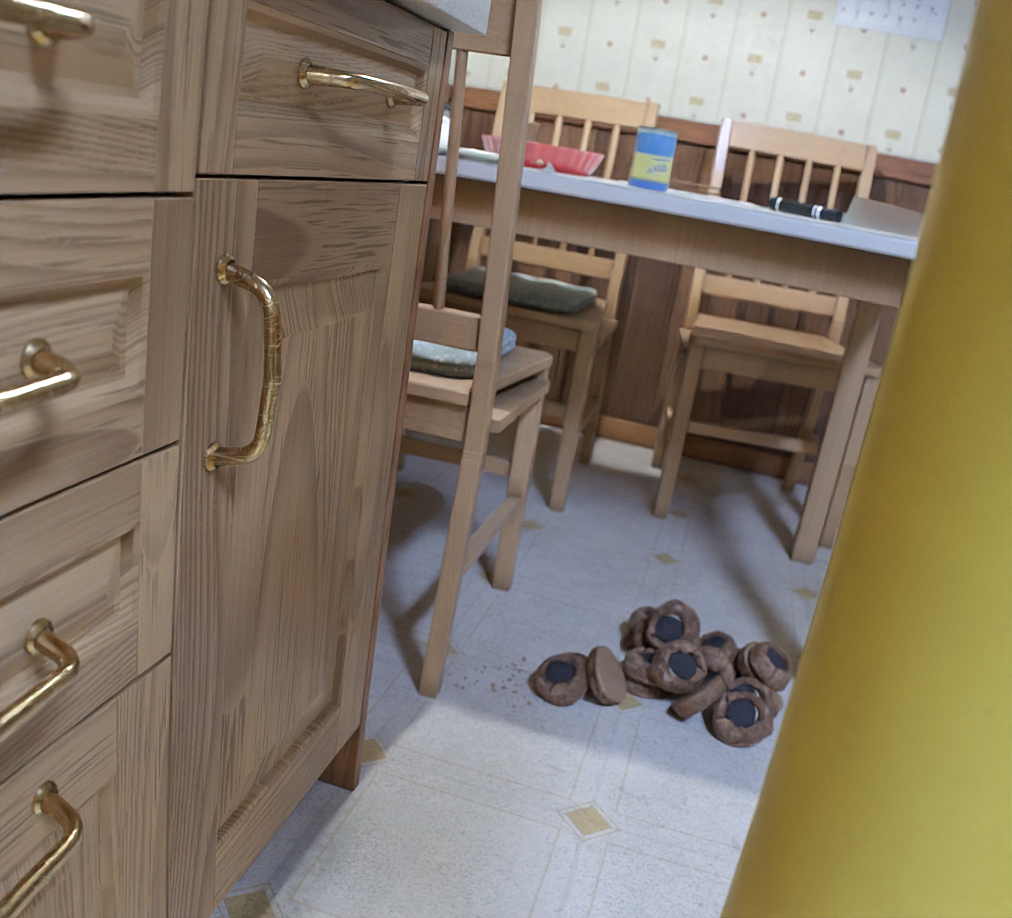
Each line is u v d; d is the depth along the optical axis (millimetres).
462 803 1149
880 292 1368
